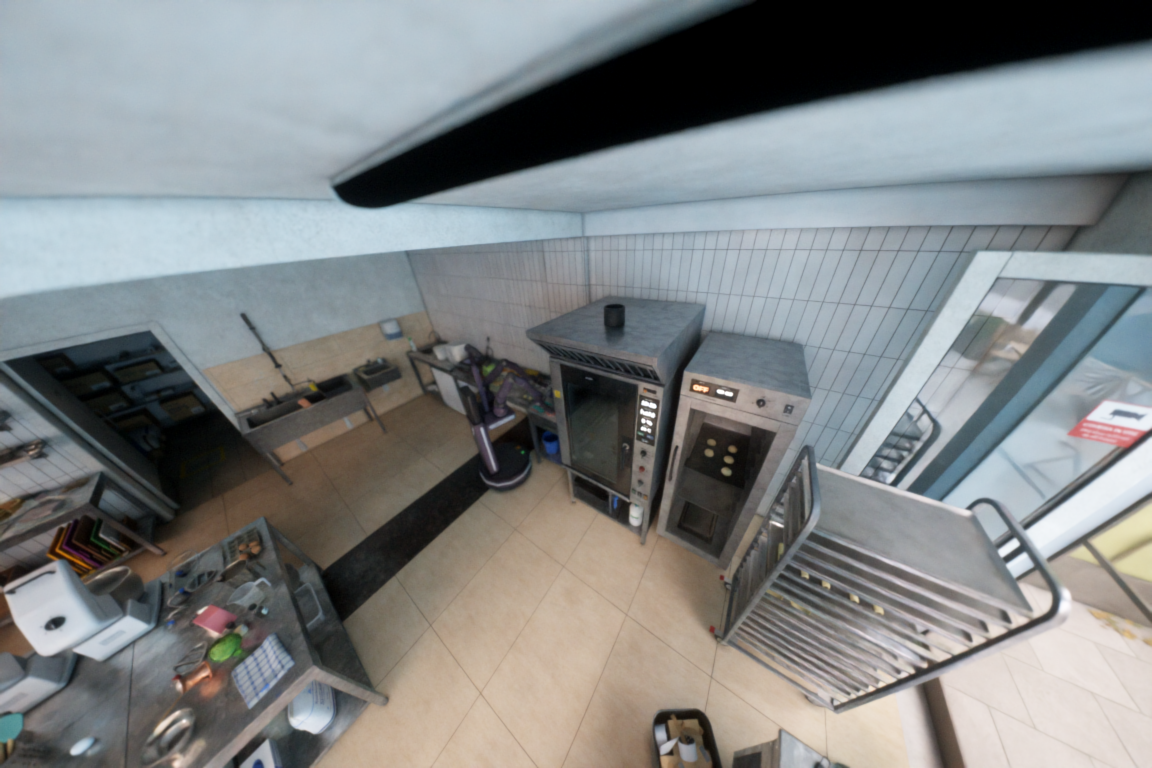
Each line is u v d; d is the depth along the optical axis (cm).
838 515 104.0
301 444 331.2
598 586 210.5
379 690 161.8
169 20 16.1
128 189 50.8
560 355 179.7
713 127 26.5
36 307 188.9
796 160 69.2
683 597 200.9
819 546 101.9
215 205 66.4
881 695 113.0
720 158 65.0
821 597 121.5
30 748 84.9
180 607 130.9
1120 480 87.3
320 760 128.0
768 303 175.7
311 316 336.9
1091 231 95.2
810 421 193.0
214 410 447.0
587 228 217.4
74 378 329.9
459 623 192.3
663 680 162.3
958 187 109.7
